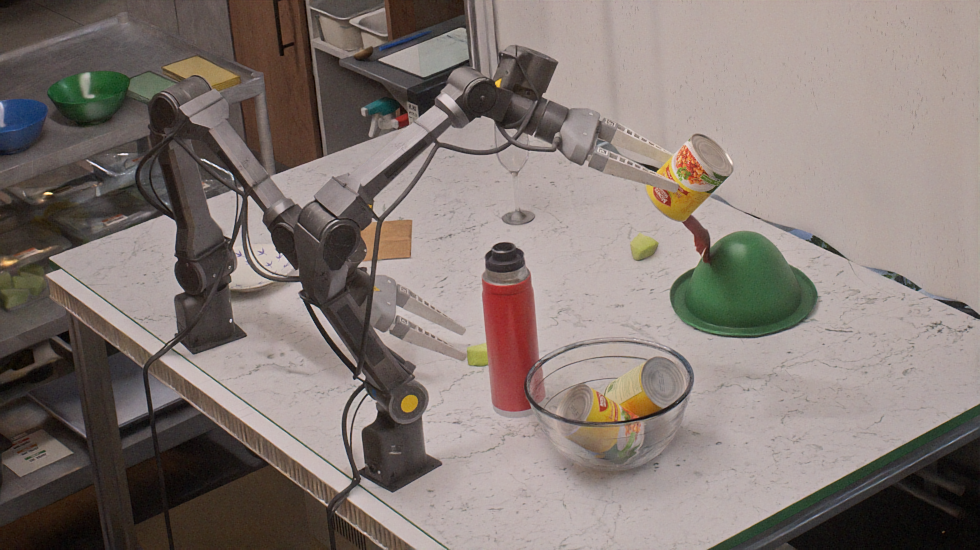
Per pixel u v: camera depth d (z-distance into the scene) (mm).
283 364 3549
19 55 4778
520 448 3268
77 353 4014
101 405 4050
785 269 3566
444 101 3095
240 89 4497
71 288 3854
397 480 3205
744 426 3277
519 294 3281
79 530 4619
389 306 3426
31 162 4226
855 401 3318
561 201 4018
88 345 3991
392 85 4910
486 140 4289
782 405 3323
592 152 3122
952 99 3457
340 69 5794
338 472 3251
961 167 3485
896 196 3623
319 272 3047
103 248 3981
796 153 3796
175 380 3576
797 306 3582
